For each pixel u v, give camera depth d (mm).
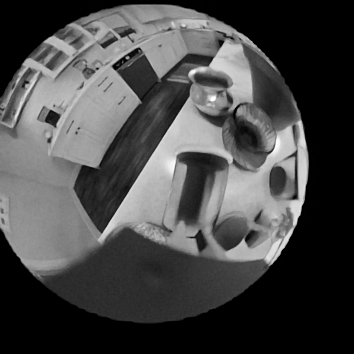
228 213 166
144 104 1601
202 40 817
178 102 1342
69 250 715
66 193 1691
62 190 1662
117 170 1506
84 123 1105
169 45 1070
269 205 111
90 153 1398
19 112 438
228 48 215
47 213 930
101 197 1537
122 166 1483
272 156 130
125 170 1446
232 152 171
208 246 56
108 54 1036
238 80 198
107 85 1020
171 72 1572
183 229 75
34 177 1117
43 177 1302
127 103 1422
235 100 204
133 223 214
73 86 1047
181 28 679
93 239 1191
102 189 1560
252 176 159
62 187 1735
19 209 463
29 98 518
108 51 984
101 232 1401
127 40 970
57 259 445
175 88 1426
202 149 130
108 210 1427
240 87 195
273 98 55
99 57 978
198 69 161
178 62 1591
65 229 979
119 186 1431
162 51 1112
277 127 100
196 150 138
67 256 606
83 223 1365
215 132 224
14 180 623
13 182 580
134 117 1614
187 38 969
